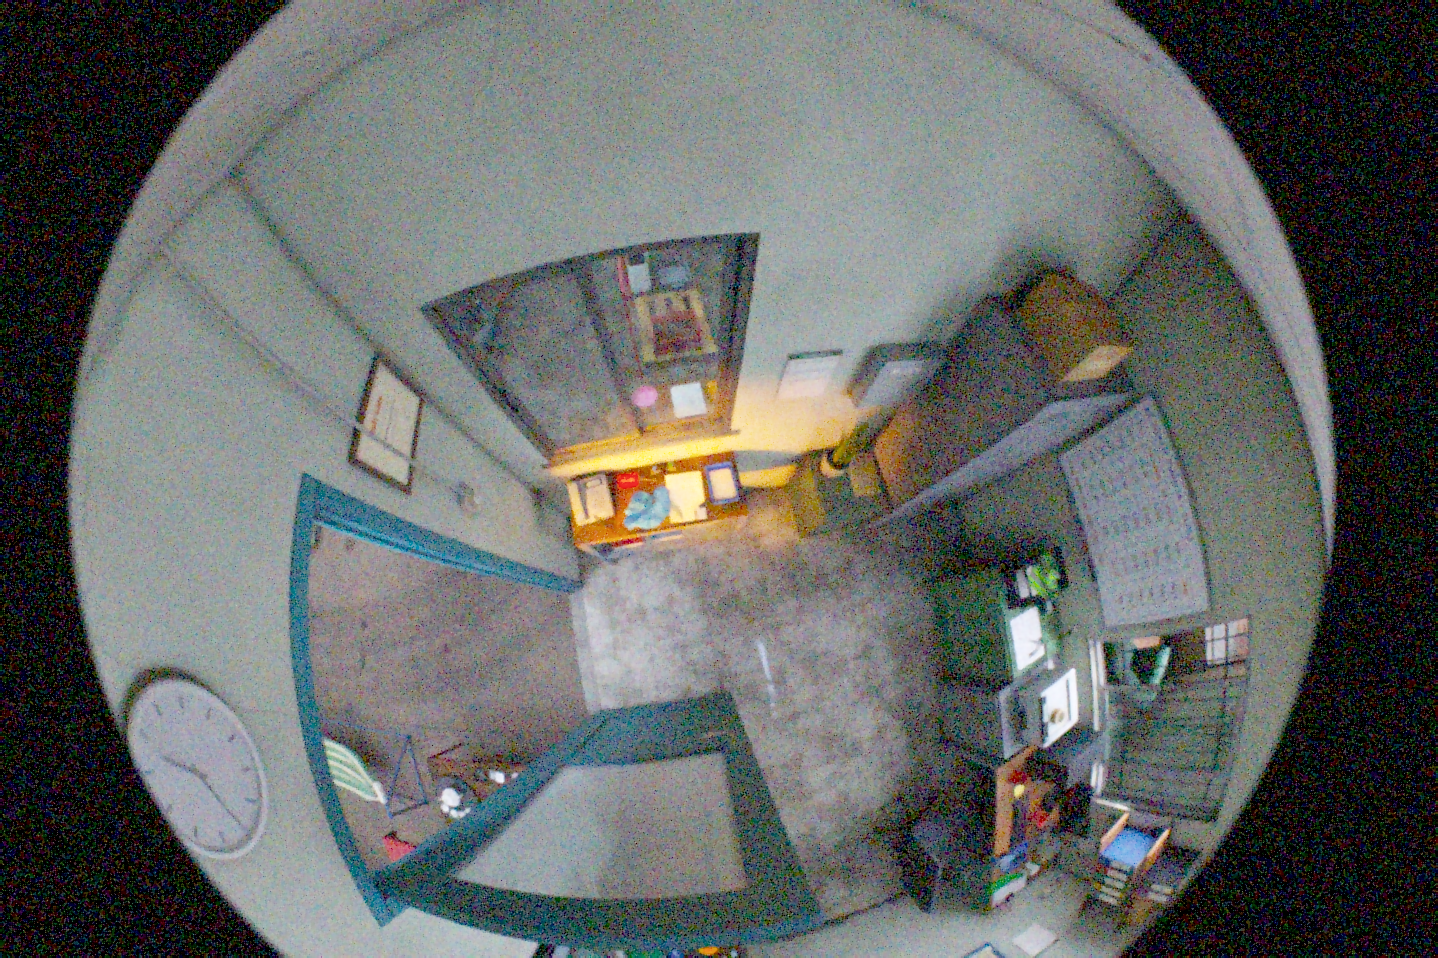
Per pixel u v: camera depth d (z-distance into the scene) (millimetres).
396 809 1629
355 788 1392
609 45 298
